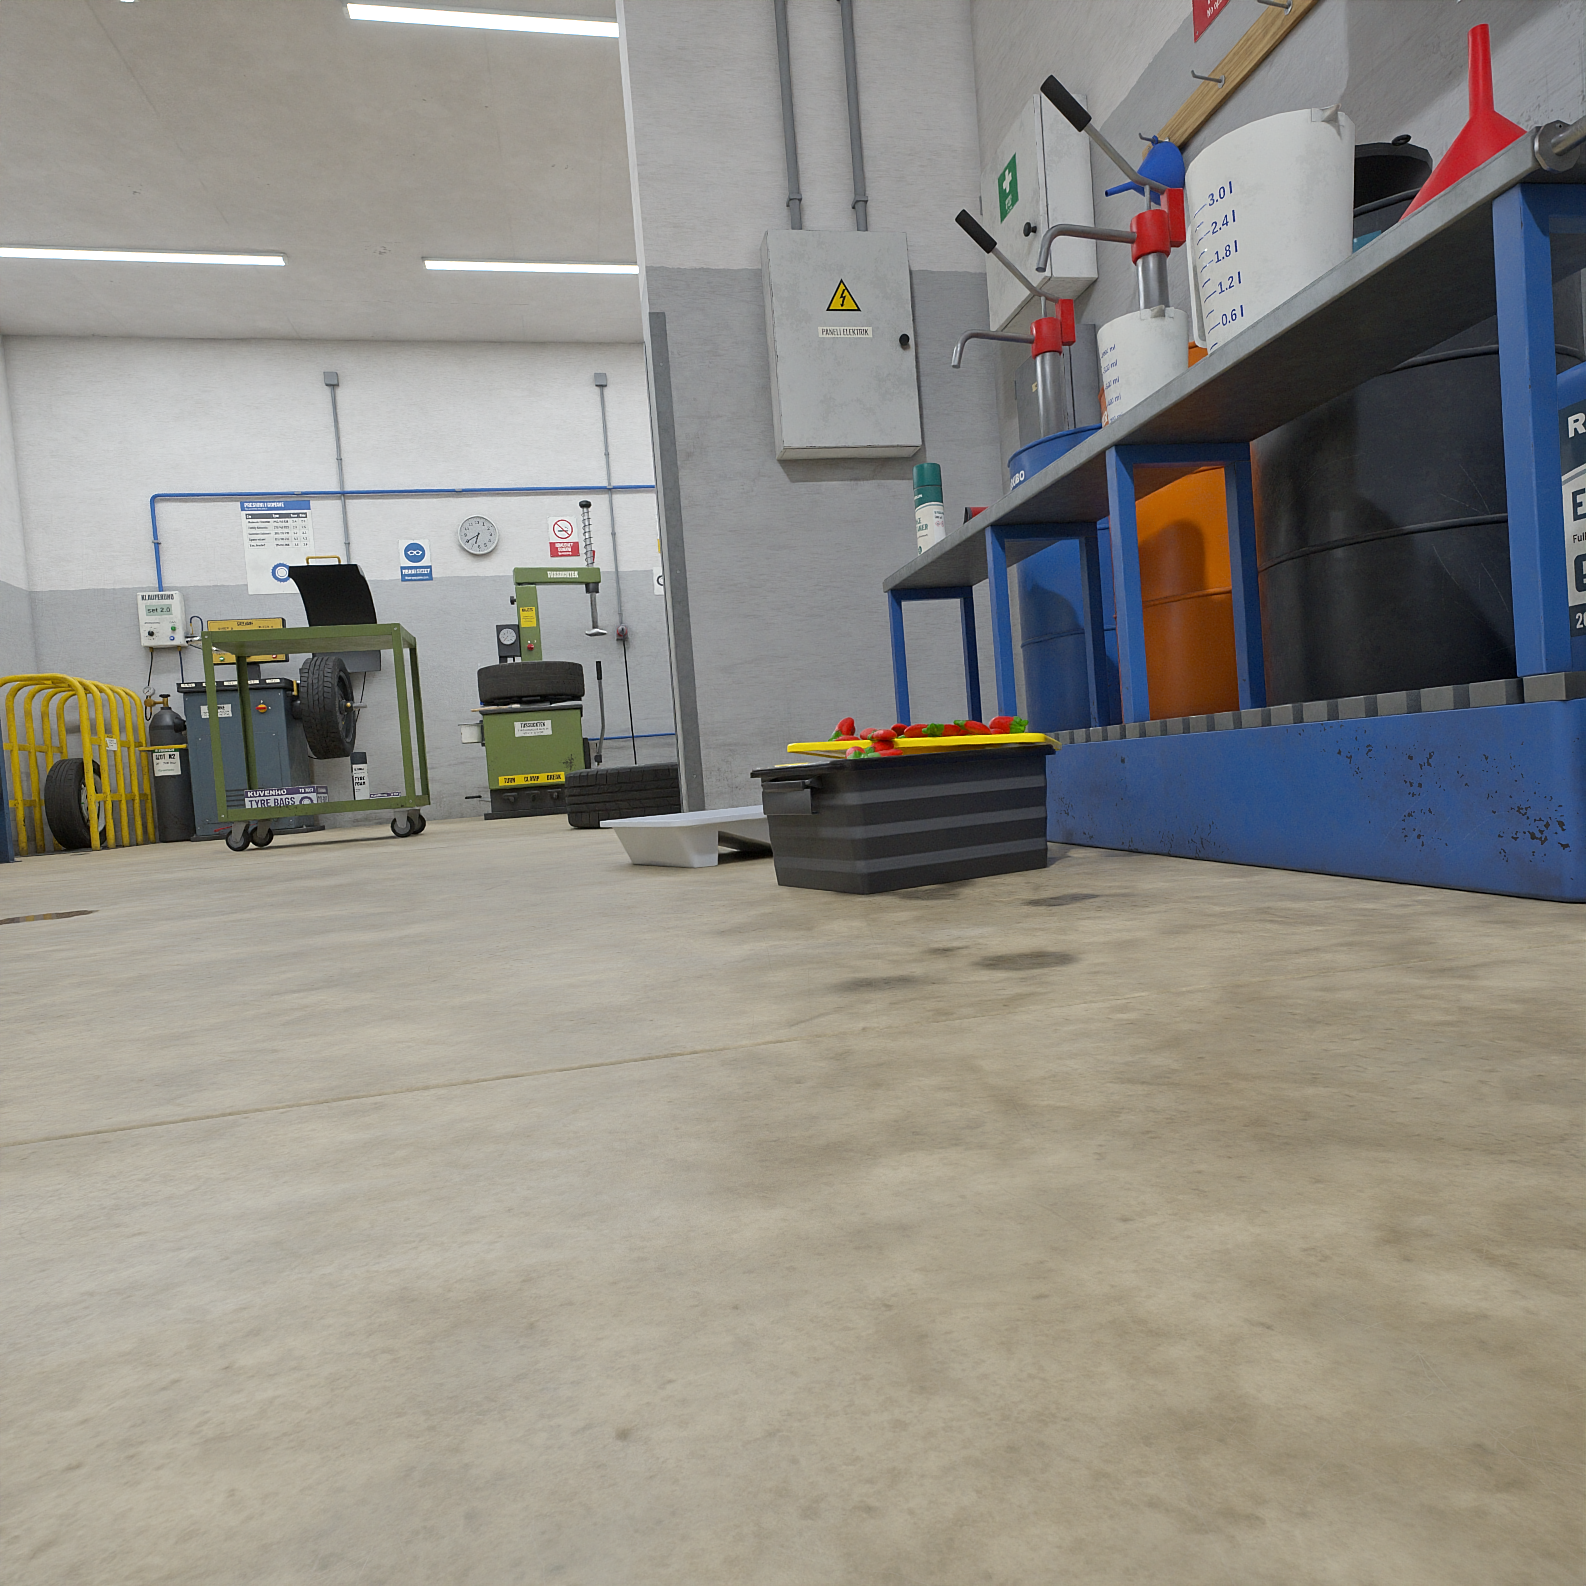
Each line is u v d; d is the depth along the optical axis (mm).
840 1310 283
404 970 909
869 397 3141
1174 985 629
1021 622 2320
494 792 6133
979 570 2246
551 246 6107
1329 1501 202
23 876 3410
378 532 7181
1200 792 1252
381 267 6208
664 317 3133
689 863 1721
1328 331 1061
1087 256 2668
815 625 3231
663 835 1742
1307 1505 201
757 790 3199
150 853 4783
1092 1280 289
